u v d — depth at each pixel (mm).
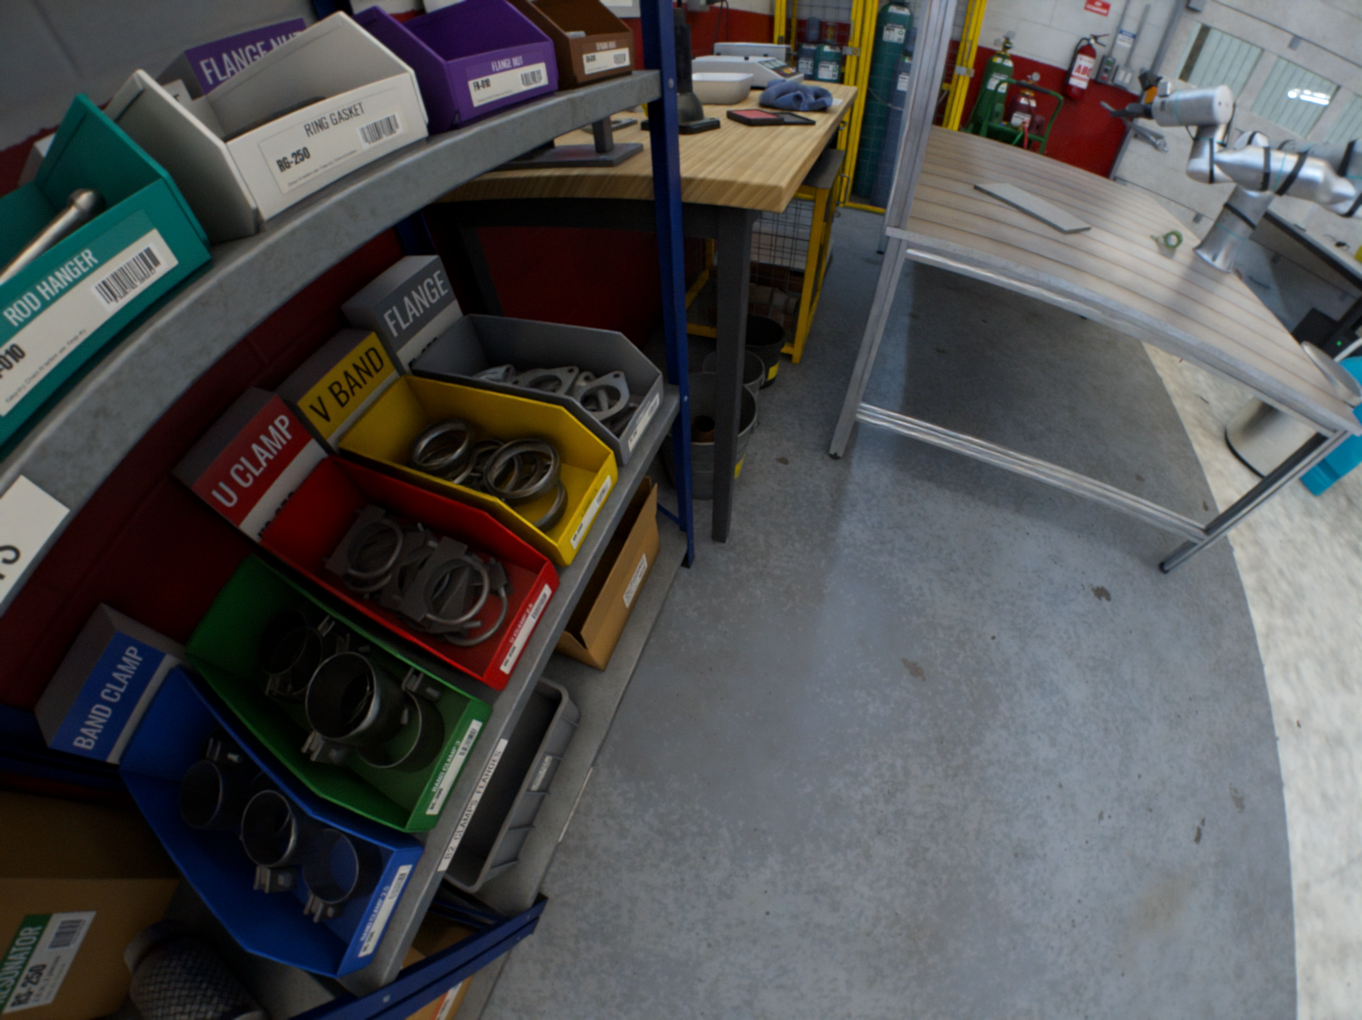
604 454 592
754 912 737
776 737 943
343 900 302
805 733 943
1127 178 1949
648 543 980
